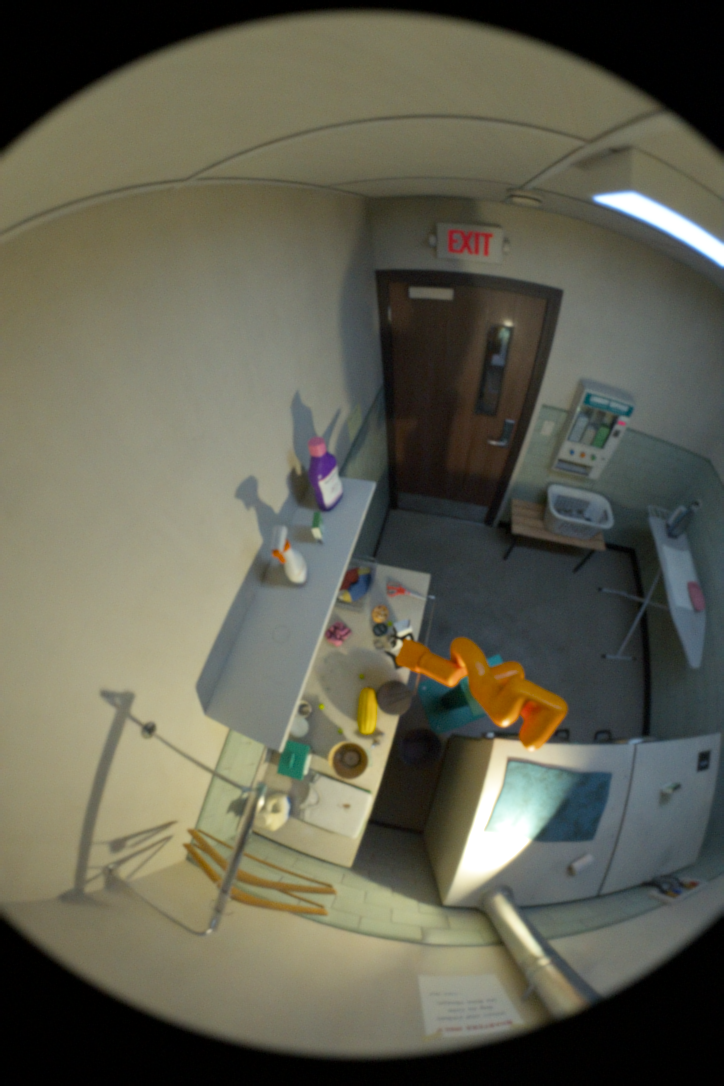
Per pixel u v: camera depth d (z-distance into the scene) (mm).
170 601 548
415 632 1376
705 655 1085
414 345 1613
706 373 895
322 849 832
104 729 368
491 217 866
